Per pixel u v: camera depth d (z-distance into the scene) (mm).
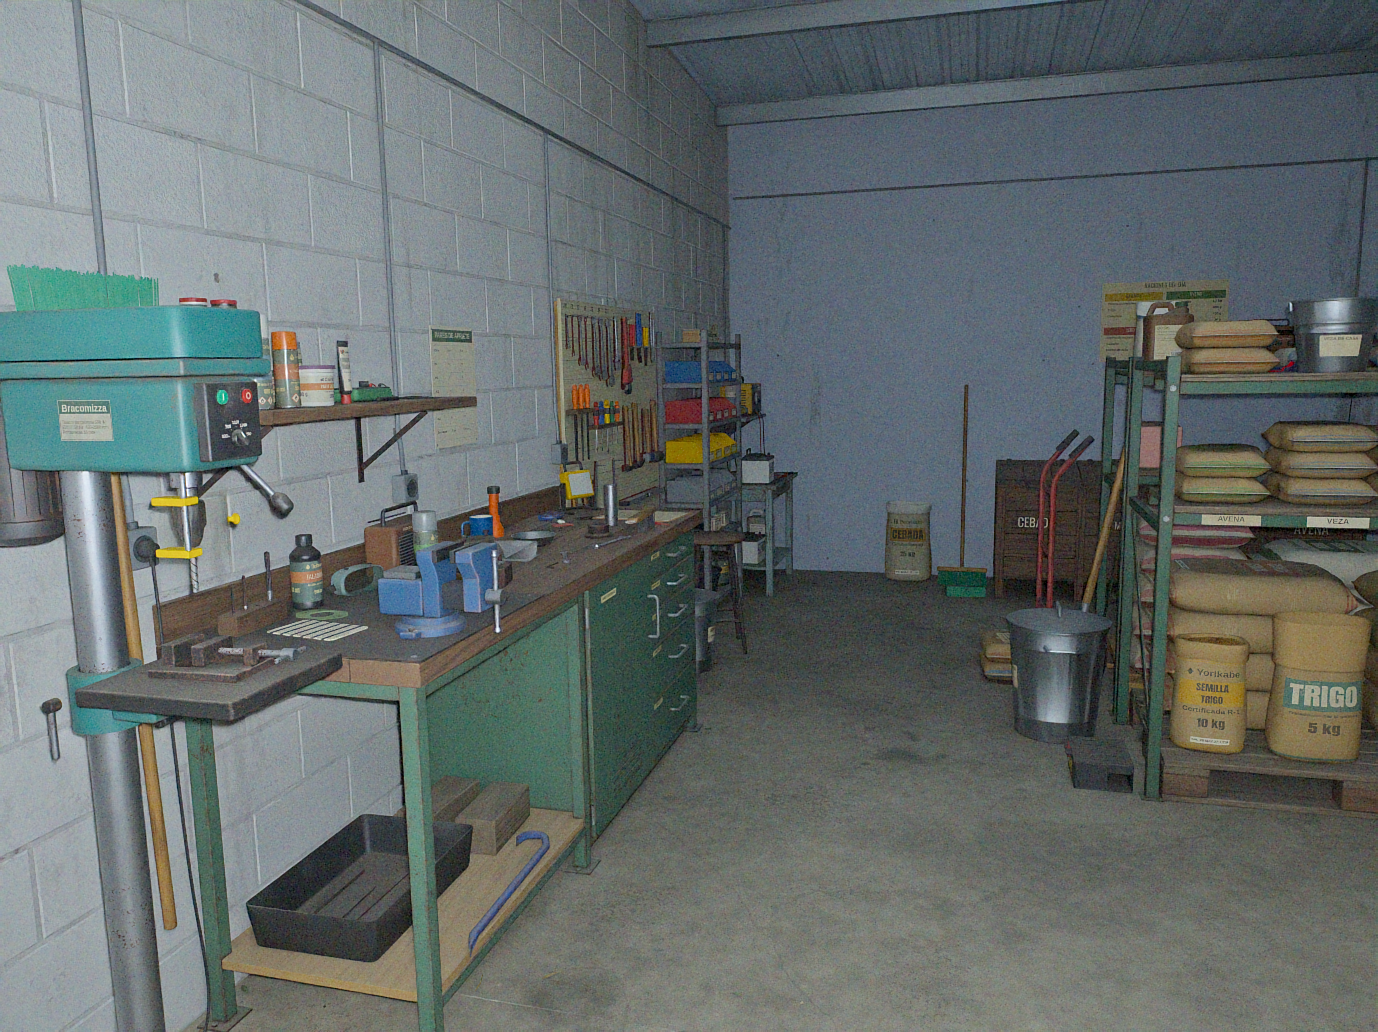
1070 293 6672
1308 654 3330
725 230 7119
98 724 1698
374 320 3006
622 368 5007
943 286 6880
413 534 2766
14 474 1676
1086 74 6151
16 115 1879
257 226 2510
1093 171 6531
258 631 2293
